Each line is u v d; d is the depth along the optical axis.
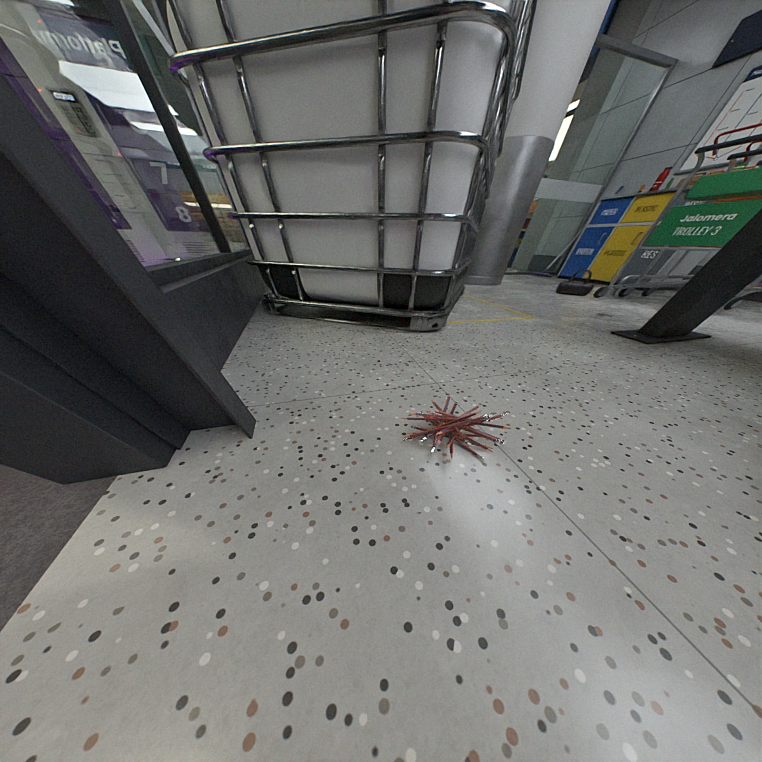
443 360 0.863
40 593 0.277
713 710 0.220
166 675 0.229
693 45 2.125
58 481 0.385
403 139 0.657
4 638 0.246
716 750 0.203
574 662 0.243
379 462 0.456
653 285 1.899
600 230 2.694
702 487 0.429
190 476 0.418
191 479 0.413
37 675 0.226
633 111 2.562
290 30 0.590
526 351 0.960
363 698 0.220
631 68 2.505
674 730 0.210
